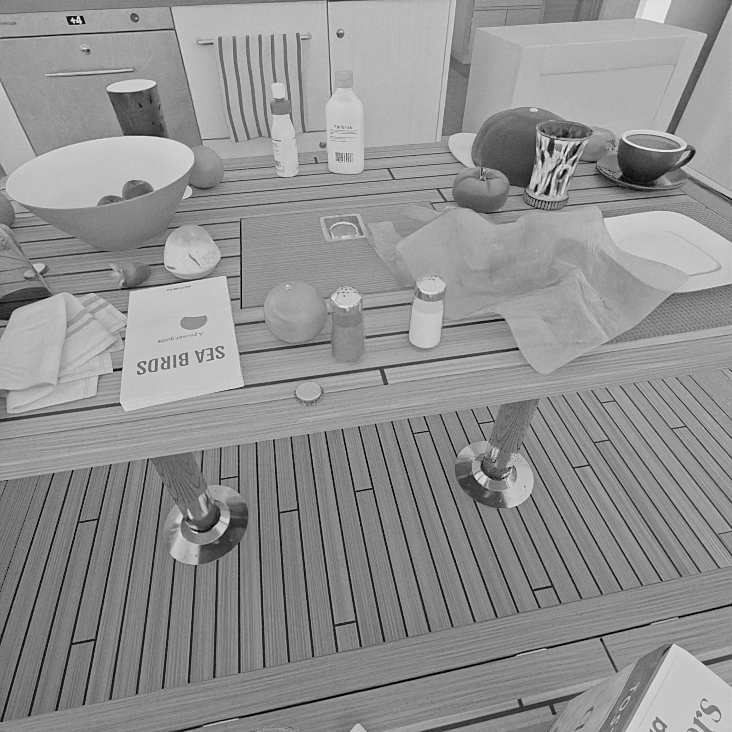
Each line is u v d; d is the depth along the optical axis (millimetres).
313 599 1029
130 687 913
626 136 811
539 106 1692
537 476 1245
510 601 1022
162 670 934
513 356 517
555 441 1325
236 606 1019
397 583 1052
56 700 898
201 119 1621
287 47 1469
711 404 1418
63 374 492
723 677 551
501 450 1120
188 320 543
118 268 596
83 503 1197
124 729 520
